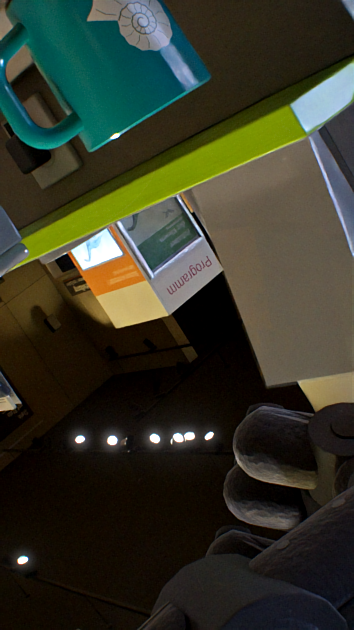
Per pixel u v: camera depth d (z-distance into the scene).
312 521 0.120
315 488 0.166
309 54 0.553
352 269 0.664
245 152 0.512
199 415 10.813
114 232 4.697
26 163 0.811
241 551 0.188
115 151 0.762
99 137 0.446
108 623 7.325
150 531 8.581
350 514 0.117
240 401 10.442
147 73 0.428
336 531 0.115
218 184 0.742
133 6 0.426
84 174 0.816
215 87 0.631
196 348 13.159
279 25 0.555
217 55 0.610
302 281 0.707
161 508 8.939
